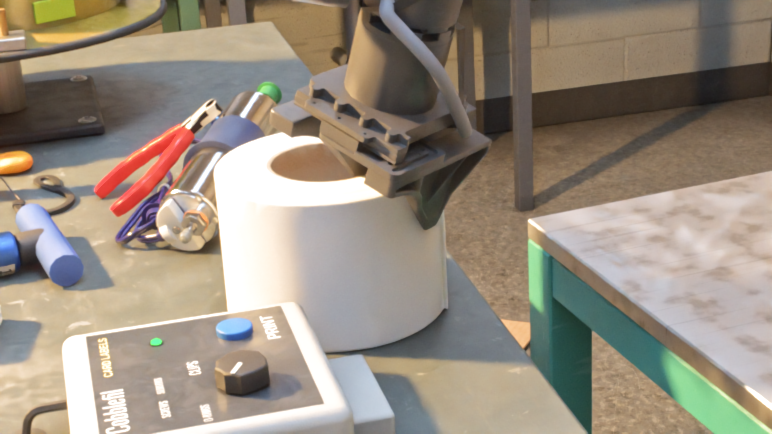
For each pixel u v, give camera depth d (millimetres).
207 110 1208
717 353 867
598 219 1070
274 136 1028
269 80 1533
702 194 1105
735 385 838
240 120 1184
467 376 904
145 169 1294
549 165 3689
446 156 870
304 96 860
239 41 1689
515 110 3328
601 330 997
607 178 3581
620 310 968
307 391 793
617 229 1050
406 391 891
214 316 888
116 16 1376
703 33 3998
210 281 1060
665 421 2488
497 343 943
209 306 1020
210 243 1127
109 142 1370
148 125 1412
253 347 846
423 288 958
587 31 3909
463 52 860
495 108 3918
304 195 916
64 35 1325
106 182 1228
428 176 897
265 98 1222
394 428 827
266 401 786
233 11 3067
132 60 1637
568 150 3785
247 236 933
